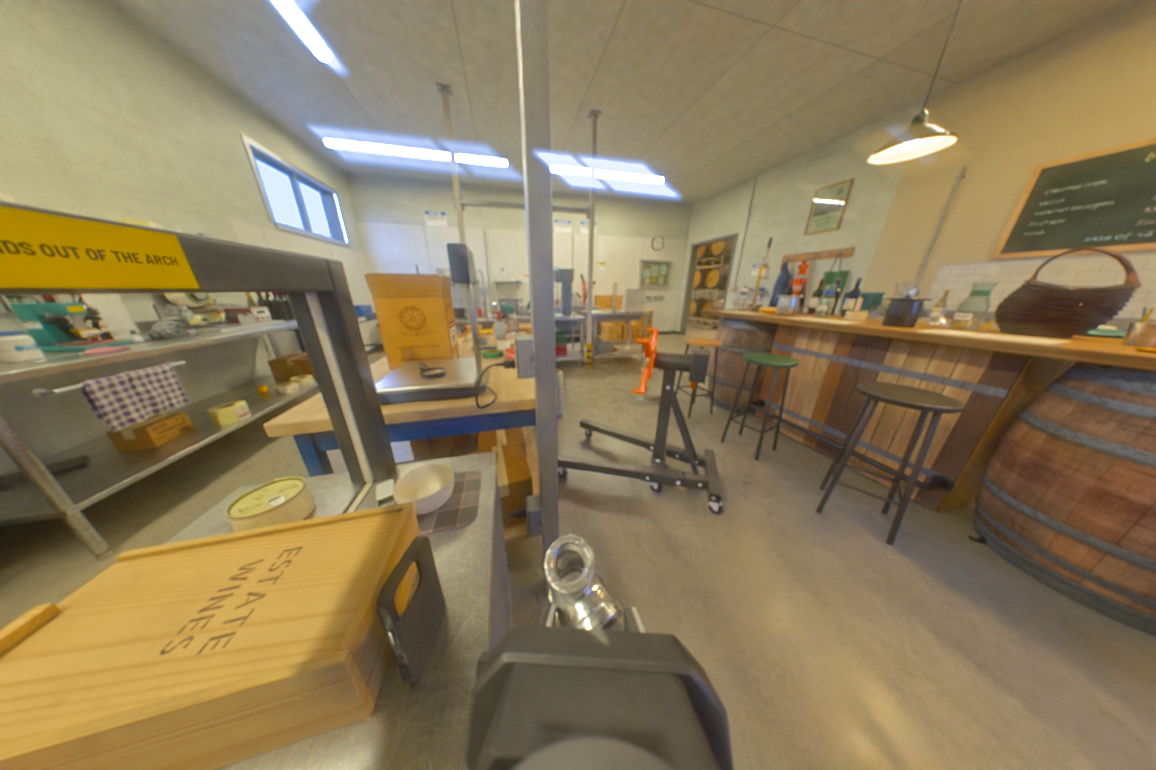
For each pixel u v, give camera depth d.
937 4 1.865
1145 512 0.875
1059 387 1.081
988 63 2.350
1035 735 0.722
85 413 1.599
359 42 2.158
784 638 0.922
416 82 2.575
